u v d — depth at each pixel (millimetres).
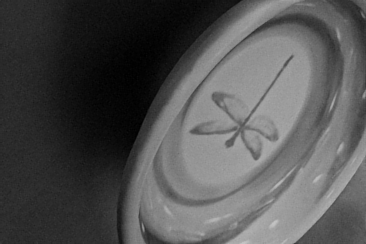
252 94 194
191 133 185
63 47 152
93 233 195
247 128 202
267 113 205
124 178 158
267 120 207
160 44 171
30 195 170
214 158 200
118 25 159
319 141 229
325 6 189
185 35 175
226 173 208
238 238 221
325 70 212
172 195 194
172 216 197
